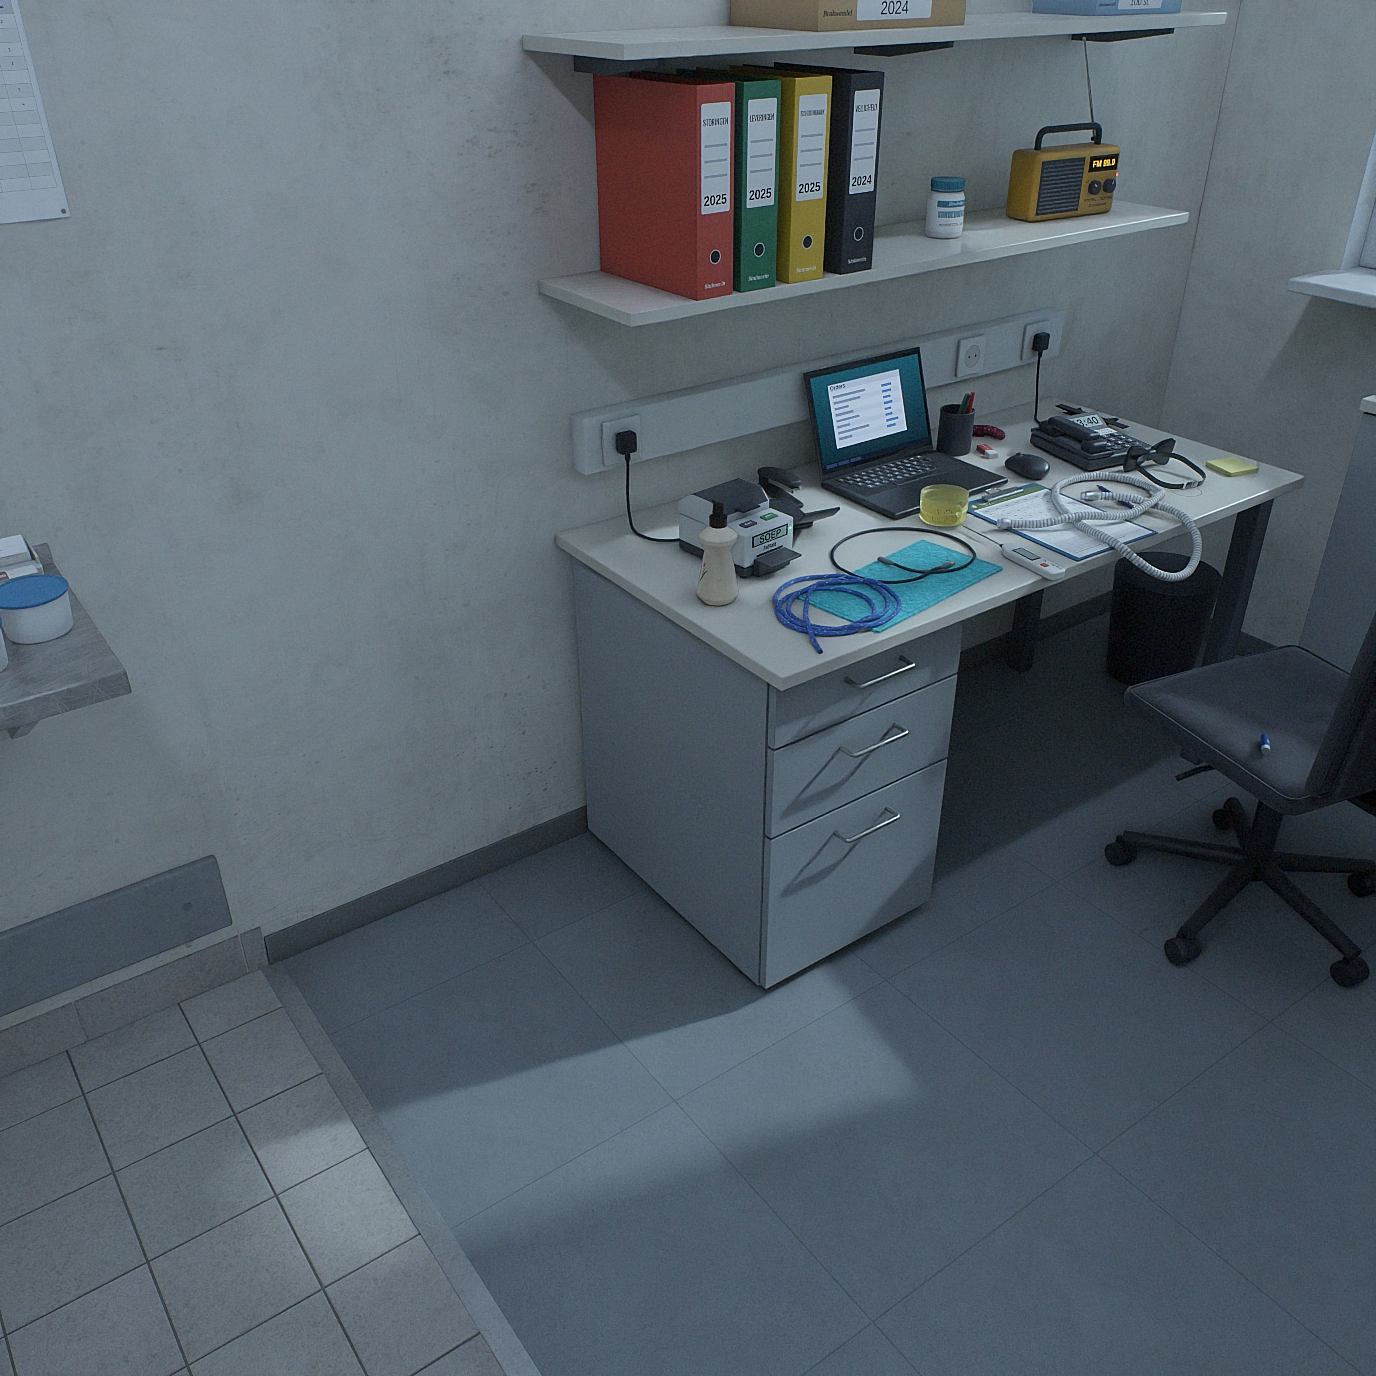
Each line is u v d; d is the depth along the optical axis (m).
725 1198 1.989
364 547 2.200
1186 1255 1.898
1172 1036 2.280
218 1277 1.875
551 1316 1.819
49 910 2.135
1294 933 2.516
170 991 2.339
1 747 1.972
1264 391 3.210
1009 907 2.588
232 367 1.937
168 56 1.713
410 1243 1.923
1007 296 2.909
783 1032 2.293
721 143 1.942
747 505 2.259
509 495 2.332
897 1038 2.279
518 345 2.213
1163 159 3.033
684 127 1.926
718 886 2.360
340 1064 2.230
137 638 2.028
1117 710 3.254
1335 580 2.789
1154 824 2.830
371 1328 1.804
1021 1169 2.033
